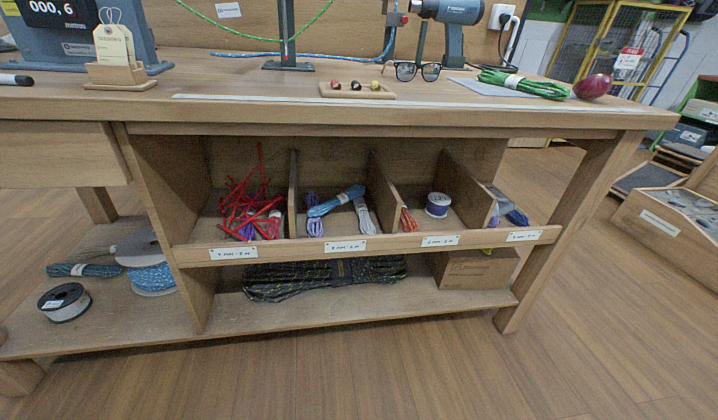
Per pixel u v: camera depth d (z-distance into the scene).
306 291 1.005
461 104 0.567
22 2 0.493
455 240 0.799
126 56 0.476
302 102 0.500
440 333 1.123
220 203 0.895
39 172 0.503
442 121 0.556
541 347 1.104
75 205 1.630
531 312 1.238
